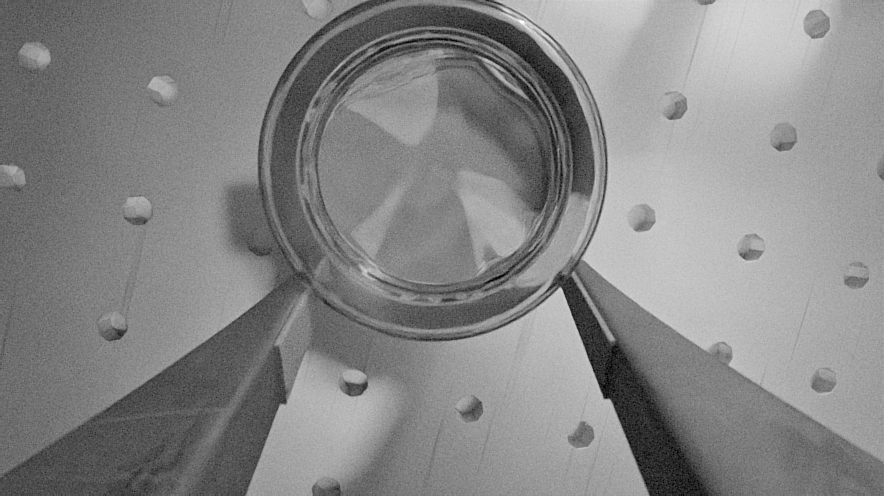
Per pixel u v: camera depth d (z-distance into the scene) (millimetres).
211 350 107
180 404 91
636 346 108
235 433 90
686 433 84
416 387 264
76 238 249
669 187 263
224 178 251
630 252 265
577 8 254
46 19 240
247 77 248
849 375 276
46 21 241
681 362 102
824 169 267
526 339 265
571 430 283
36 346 252
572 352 267
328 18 247
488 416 267
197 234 252
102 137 246
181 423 86
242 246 254
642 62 257
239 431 91
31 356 252
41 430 255
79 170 247
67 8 241
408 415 265
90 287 251
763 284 270
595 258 264
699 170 263
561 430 270
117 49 243
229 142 249
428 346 263
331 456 264
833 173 267
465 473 269
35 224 247
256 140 250
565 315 265
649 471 93
